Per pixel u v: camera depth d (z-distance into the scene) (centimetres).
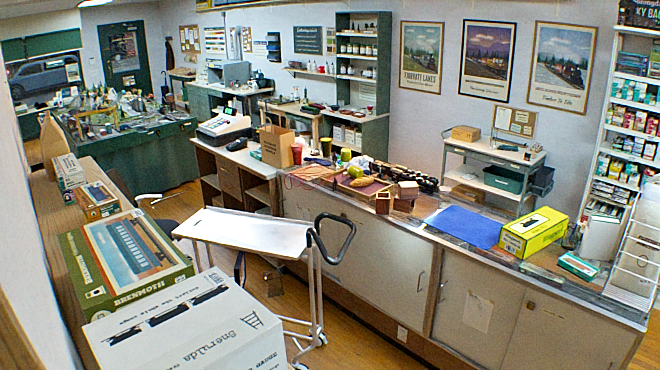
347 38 472.8
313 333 217.9
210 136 339.7
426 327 217.4
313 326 215.5
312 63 542.9
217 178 379.3
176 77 827.6
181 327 47.3
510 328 176.5
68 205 105.7
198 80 762.3
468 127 372.1
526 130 350.8
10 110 128.0
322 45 517.0
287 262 313.7
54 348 31.6
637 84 246.0
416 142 453.9
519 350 173.6
